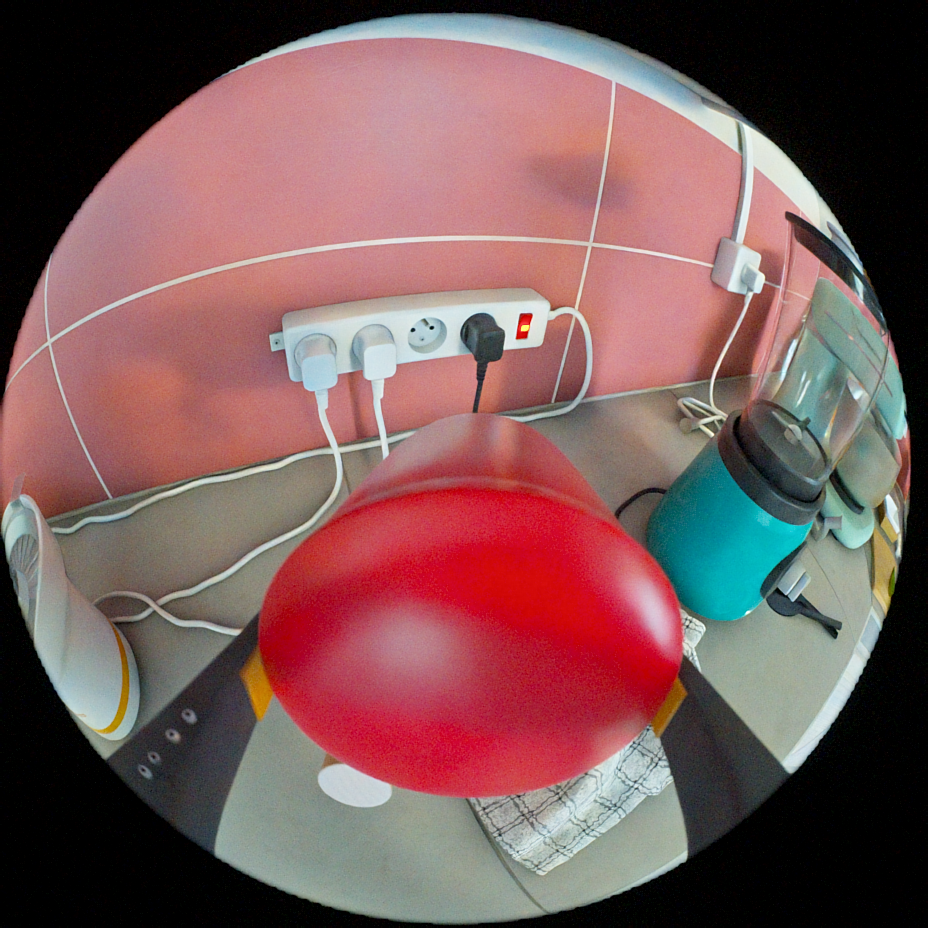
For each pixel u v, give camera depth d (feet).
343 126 0.799
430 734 0.239
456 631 0.215
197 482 1.371
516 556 0.206
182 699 0.182
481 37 0.643
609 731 0.239
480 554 0.206
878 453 1.053
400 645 0.220
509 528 0.204
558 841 0.653
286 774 0.760
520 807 0.701
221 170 0.745
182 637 0.973
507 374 1.663
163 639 0.951
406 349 1.260
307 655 0.232
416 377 1.510
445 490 0.208
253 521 1.307
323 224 1.001
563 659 0.217
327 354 1.065
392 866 0.601
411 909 0.459
